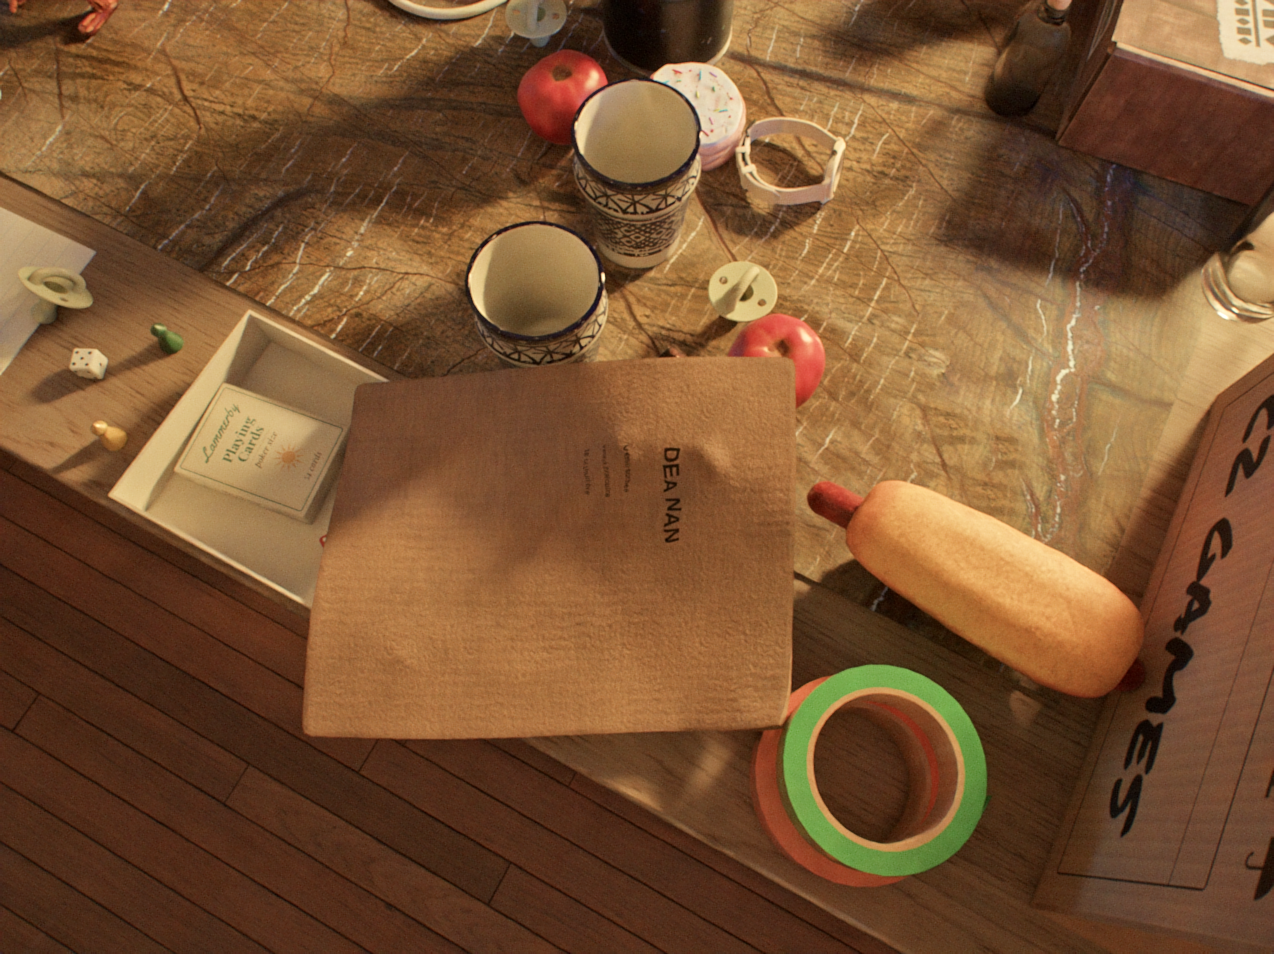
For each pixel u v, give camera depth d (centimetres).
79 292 66.8
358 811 127.5
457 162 71.4
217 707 131.9
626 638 56.1
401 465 58.9
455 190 70.6
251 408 62.8
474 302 55.2
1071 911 49.6
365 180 70.9
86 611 136.3
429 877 124.8
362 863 125.4
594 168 64.6
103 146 71.8
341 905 123.7
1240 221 69.9
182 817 127.2
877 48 75.1
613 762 57.4
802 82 74.0
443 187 70.7
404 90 73.6
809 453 63.8
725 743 57.8
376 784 128.6
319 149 71.8
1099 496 62.9
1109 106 67.1
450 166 71.3
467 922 123.0
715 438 54.2
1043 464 63.6
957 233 69.5
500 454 57.0
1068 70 74.4
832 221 69.8
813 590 60.9
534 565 55.8
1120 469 63.5
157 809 127.5
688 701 56.4
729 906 123.7
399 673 55.0
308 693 55.0
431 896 124.1
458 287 67.9
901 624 60.0
